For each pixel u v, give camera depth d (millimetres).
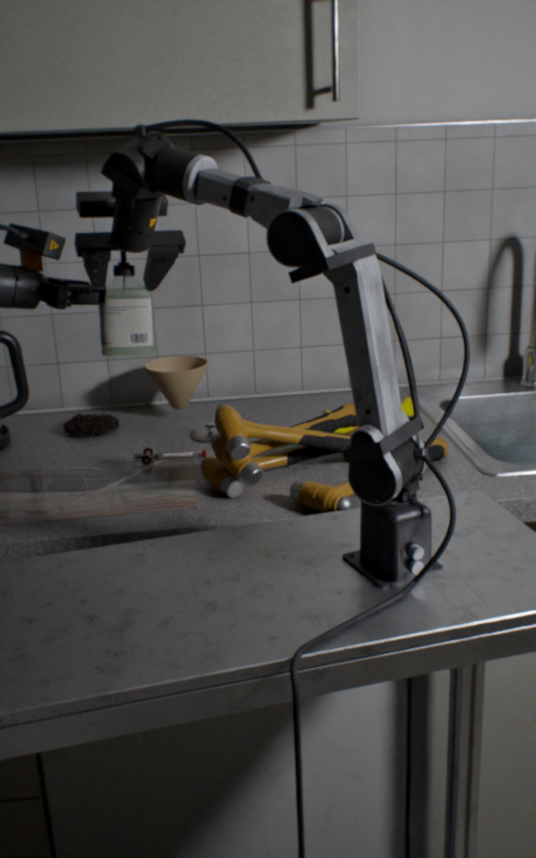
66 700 813
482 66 1658
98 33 1262
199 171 1008
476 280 1785
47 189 1627
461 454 1447
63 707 813
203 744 1375
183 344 1755
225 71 1299
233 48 1290
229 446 1252
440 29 1628
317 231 926
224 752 1385
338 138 1661
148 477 1402
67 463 1479
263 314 1754
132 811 1401
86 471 1438
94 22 1257
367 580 1007
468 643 920
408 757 1462
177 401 1651
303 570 1036
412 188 1709
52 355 1730
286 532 1136
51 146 1604
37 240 1103
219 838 1440
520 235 1766
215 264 1710
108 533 1209
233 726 1371
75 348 1731
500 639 930
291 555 1074
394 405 985
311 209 956
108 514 1269
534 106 1694
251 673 857
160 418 1697
